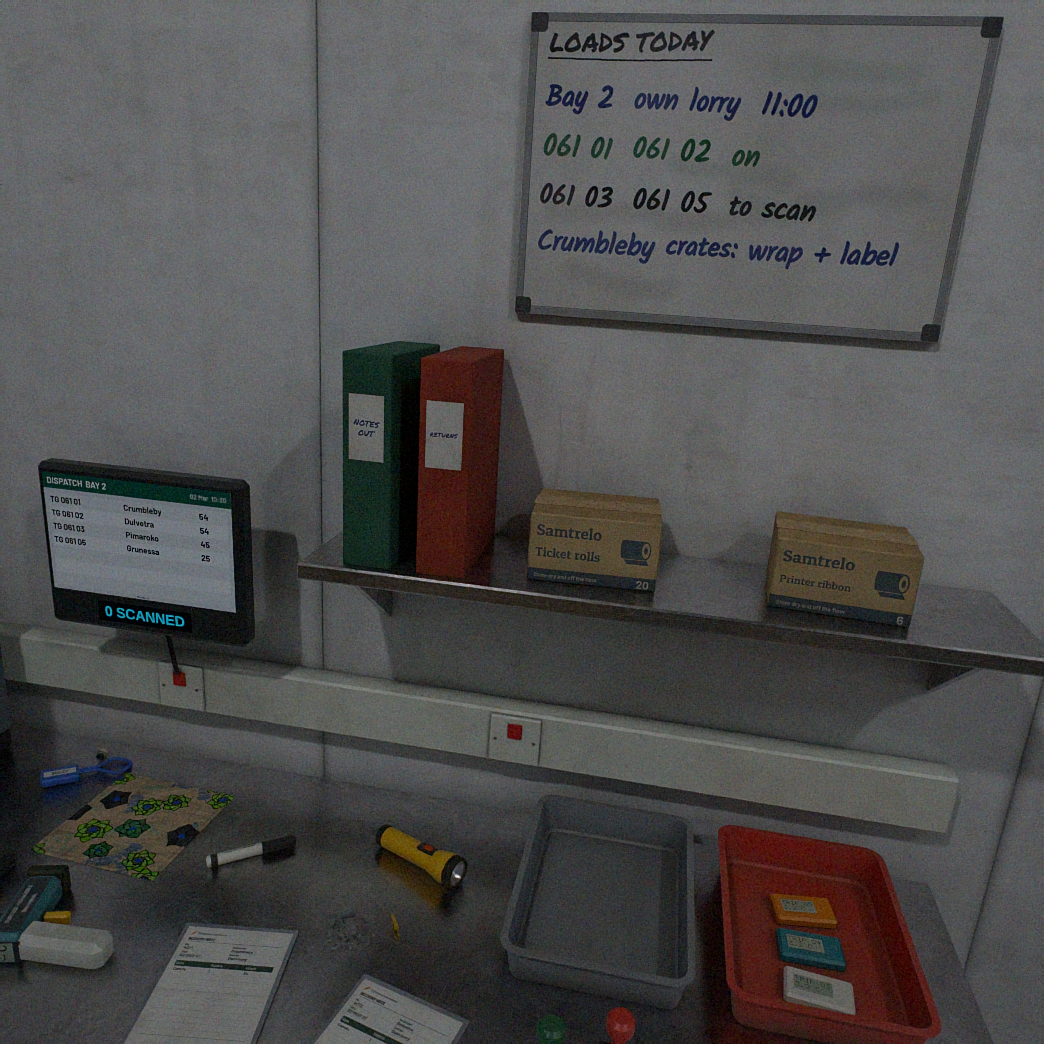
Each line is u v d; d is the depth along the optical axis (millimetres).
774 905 1232
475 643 1394
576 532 1105
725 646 1310
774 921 1219
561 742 1358
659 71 1092
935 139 1053
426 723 1398
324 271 1268
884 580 1041
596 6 1099
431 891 1240
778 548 1068
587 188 1149
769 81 1071
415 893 1234
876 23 1031
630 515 1119
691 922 1133
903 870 1358
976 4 1019
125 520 1296
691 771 1327
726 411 1210
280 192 1248
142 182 1285
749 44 1064
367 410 1078
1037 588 1195
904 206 1081
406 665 1432
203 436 1386
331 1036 992
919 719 1282
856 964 1150
